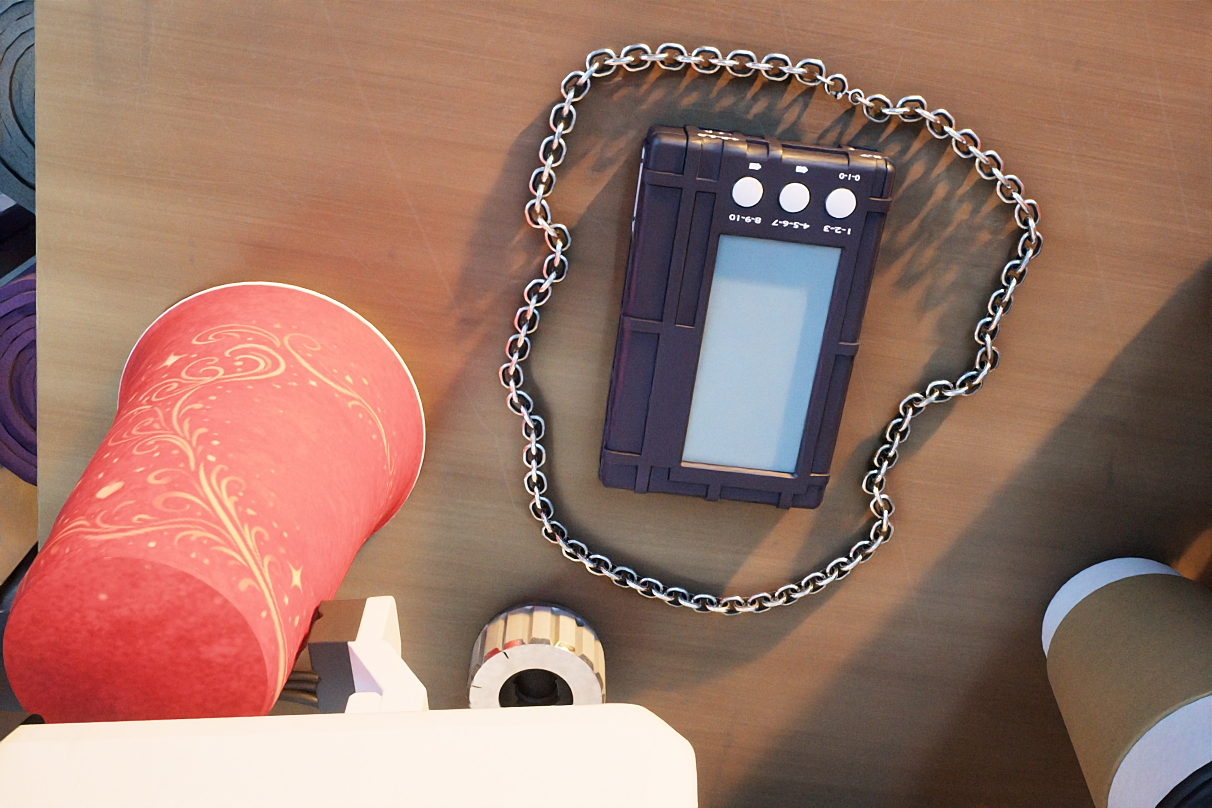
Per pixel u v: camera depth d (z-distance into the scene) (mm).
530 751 198
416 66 291
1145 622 307
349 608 250
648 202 289
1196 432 331
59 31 287
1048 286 314
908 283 313
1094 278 313
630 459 315
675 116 296
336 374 295
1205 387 325
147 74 291
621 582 344
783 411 313
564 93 290
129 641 224
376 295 313
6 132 510
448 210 305
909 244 309
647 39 289
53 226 305
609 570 342
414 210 305
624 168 301
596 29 288
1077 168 302
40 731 207
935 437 331
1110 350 321
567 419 328
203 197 303
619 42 289
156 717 231
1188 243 310
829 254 296
